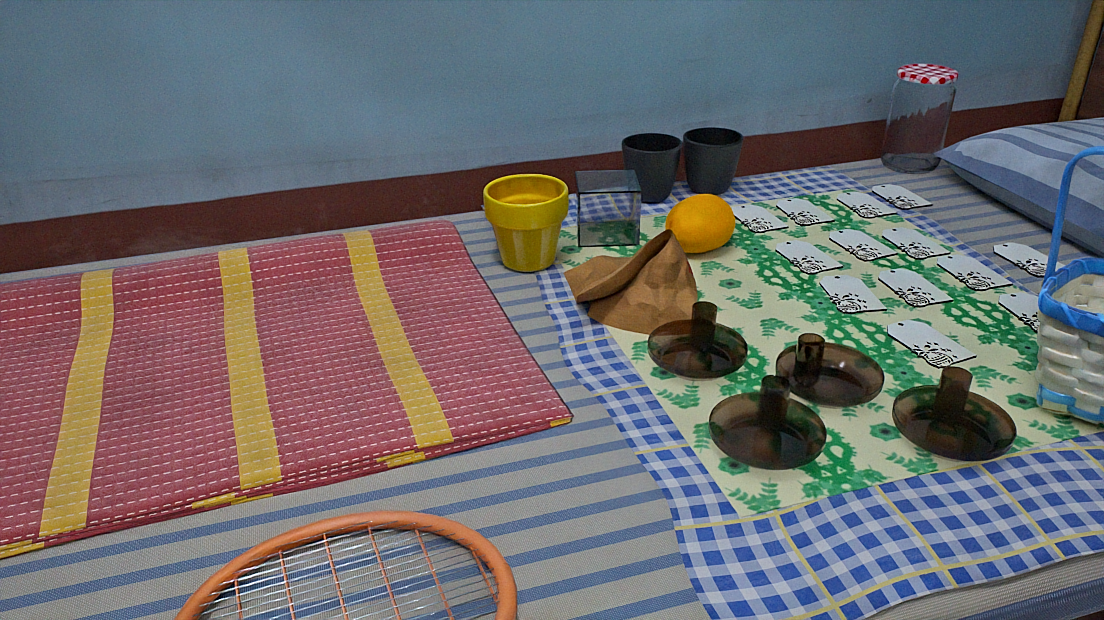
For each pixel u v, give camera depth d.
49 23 1.031
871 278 1.021
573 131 1.295
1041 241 1.106
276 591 0.601
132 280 0.985
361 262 1.046
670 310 0.910
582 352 0.891
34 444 0.764
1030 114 1.536
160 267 1.006
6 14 1.014
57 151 1.101
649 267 0.916
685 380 0.842
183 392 0.830
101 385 0.843
